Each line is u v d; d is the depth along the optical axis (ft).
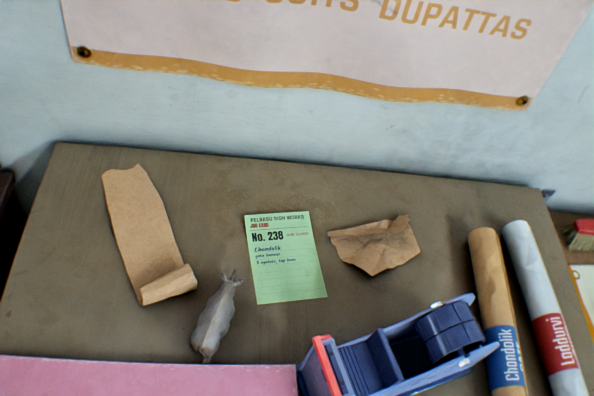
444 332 1.822
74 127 2.634
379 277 2.416
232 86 2.426
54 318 2.024
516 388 1.985
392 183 2.813
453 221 2.712
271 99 2.499
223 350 2.072
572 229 3.109
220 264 2.326
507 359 2.068
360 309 2.293
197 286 2.237
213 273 2.291
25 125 2.608
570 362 2.092
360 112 2.575
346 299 2.315
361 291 2.353
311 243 2.475
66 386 1.806
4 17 2.037
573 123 2.617
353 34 2.132
